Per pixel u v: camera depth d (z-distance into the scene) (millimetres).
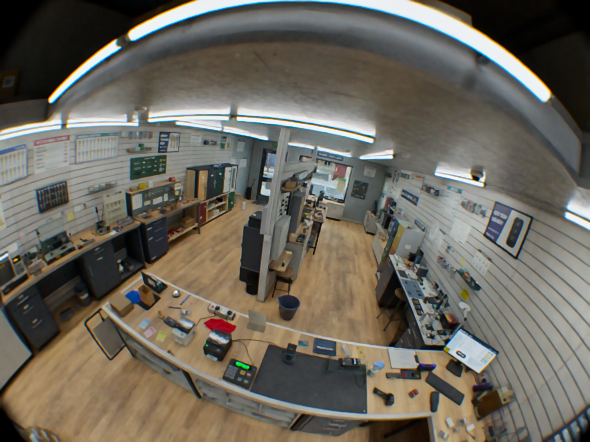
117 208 2253
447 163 1316
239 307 2690
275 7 258
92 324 1437
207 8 221
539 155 280
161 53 320
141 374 1277
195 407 1217
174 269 3053
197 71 465
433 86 317
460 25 150
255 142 7256
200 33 297
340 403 984
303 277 3734
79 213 1667
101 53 251
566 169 208
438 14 154
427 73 272
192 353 1121
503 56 146
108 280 1953
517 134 282
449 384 1044
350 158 6891
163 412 1024
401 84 376
